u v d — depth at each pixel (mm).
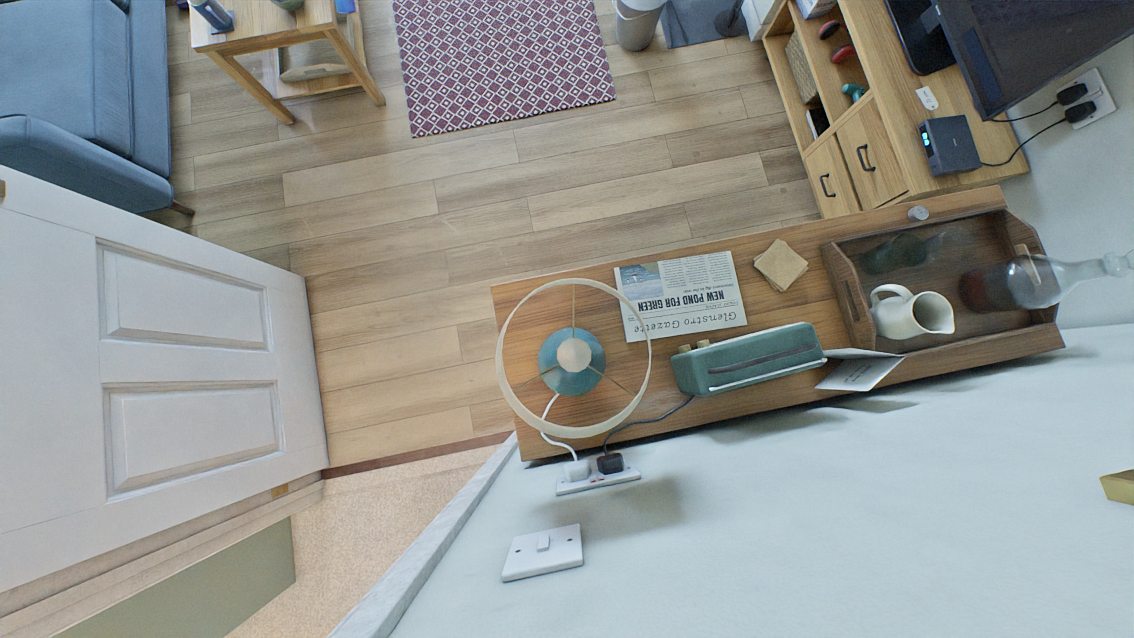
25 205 804
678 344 835
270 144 1807
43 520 722
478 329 1654
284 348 1465
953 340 823
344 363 1637
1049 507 299
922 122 1212
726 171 1759
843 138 1447
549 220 1730
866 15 1308
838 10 1578
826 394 815
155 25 1700
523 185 1759
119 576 840
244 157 1798
